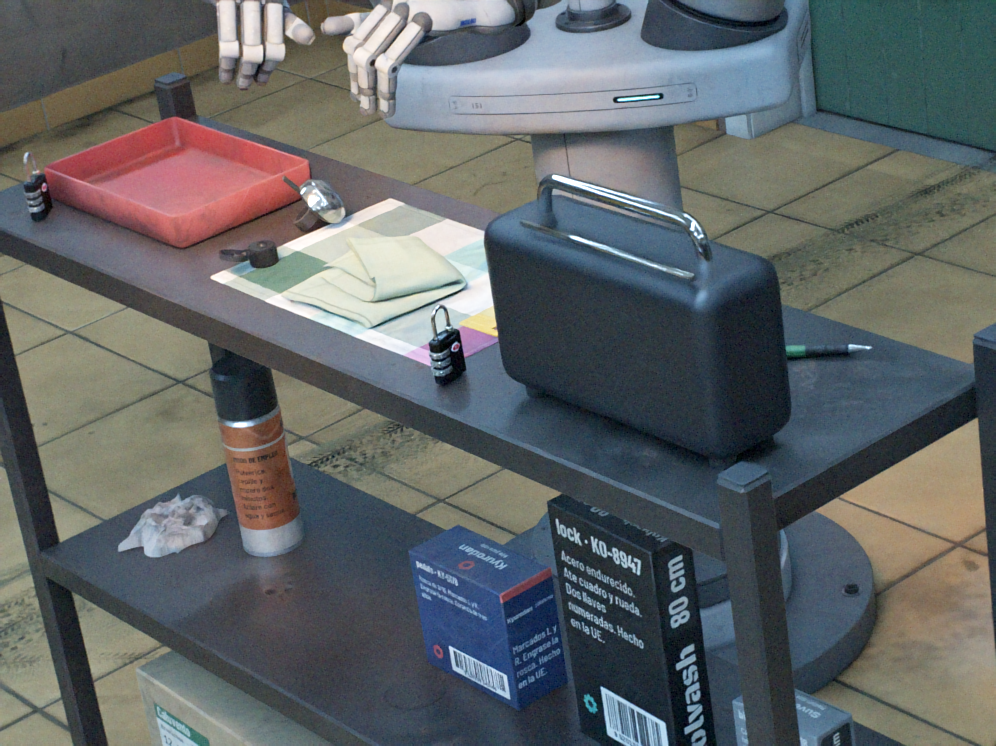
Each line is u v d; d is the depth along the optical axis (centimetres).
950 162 476.8
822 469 196.9
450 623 250.0
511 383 216.7
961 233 448.4
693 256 196.0
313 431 414.3
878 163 481.0
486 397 215.0
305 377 228.7
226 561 279.9
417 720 247.6
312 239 249.9
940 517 364.4
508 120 306.6
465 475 394.1
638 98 301.8
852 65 495.6
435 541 251.7
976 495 368.6
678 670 227.2
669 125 303.8
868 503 370.5
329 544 280.2
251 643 264.1
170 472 408.0
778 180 480.2
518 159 507.1
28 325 466.7
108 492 404.8
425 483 393.6
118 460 414.2
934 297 427.3
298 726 271.8
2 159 545.5
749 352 194.3
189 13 573.8
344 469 401.1
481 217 249.5
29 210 263.3
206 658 265.5
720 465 198.3
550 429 208.3
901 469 378.0
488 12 248.3
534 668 246.4
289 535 279.2
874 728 321.5
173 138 276.6
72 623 293.0
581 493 203.0
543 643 246.4
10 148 550.6
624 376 200.6
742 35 300.9
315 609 268.4
